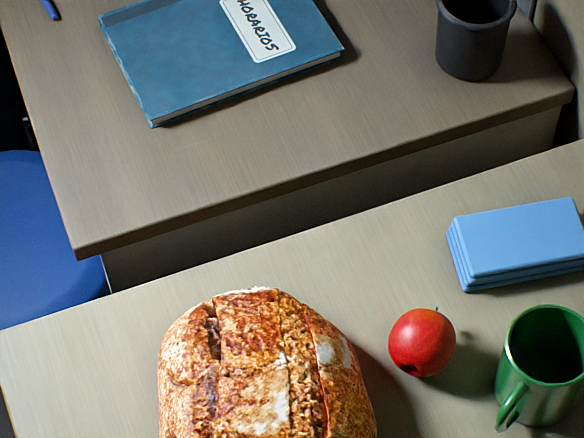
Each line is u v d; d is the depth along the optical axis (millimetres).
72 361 1150
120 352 1155
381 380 1134
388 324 1165
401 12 1376
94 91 1324
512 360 1039
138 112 1307
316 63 1333
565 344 1106
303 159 1270
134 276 1305
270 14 1354
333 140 1282
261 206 1285
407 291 1184
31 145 1995
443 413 1115
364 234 1220
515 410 1088
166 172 1265
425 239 1215
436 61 1337
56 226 1577
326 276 1195
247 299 1101
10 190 1609
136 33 1344
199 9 1360
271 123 1296
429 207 1235
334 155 1272
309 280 1193
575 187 1245
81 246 1219
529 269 1169
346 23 1369
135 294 1188
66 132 1295
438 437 1102
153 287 1192
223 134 1289
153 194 1250
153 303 1183
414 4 1383
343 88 1319
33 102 1318
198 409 1034
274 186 1256
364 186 1326
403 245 1212
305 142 1281
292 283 1192
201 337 1074
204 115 1303
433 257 1204
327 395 1035
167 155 1276
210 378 1047
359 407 1051
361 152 1273
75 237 1225
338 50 1324
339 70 1332
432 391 1127
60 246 1560
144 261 1288
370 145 1278
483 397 1122
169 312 1177
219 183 1256
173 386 1061
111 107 1312
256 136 1287
